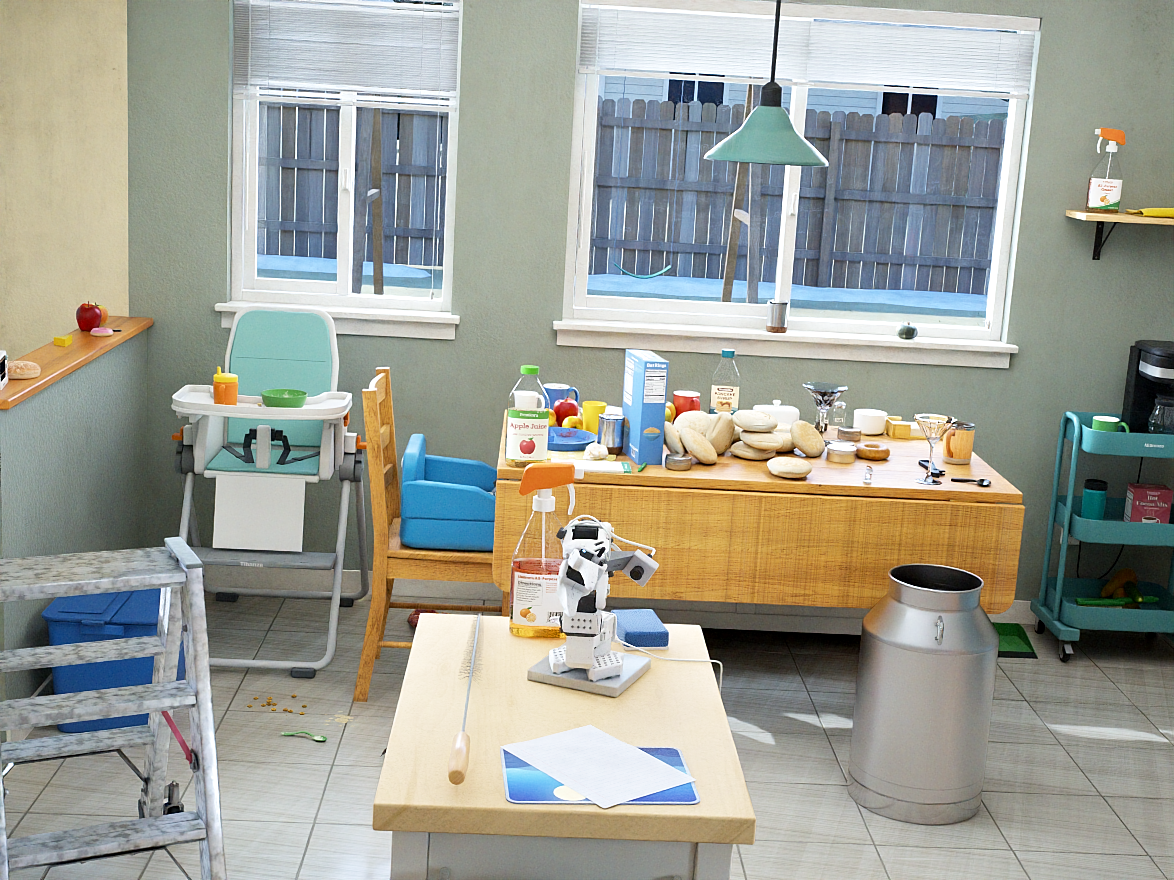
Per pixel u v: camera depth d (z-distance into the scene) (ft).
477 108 16.951
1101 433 16.542
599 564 6.776
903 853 12.473
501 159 17.071
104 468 15.871
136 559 10.551
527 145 17.049
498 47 16.828
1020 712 15.582
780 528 13.832
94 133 16.875
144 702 10.081
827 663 16.638
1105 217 16.757
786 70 17.043
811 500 13.789
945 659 12.686
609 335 17.466
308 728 14.189
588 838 6.153
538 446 13.753
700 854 6.302
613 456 14.405
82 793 12.670
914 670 12.751
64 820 12.204
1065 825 13.139
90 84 16.770
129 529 16.993
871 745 13.093
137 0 16.610
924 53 17.074
